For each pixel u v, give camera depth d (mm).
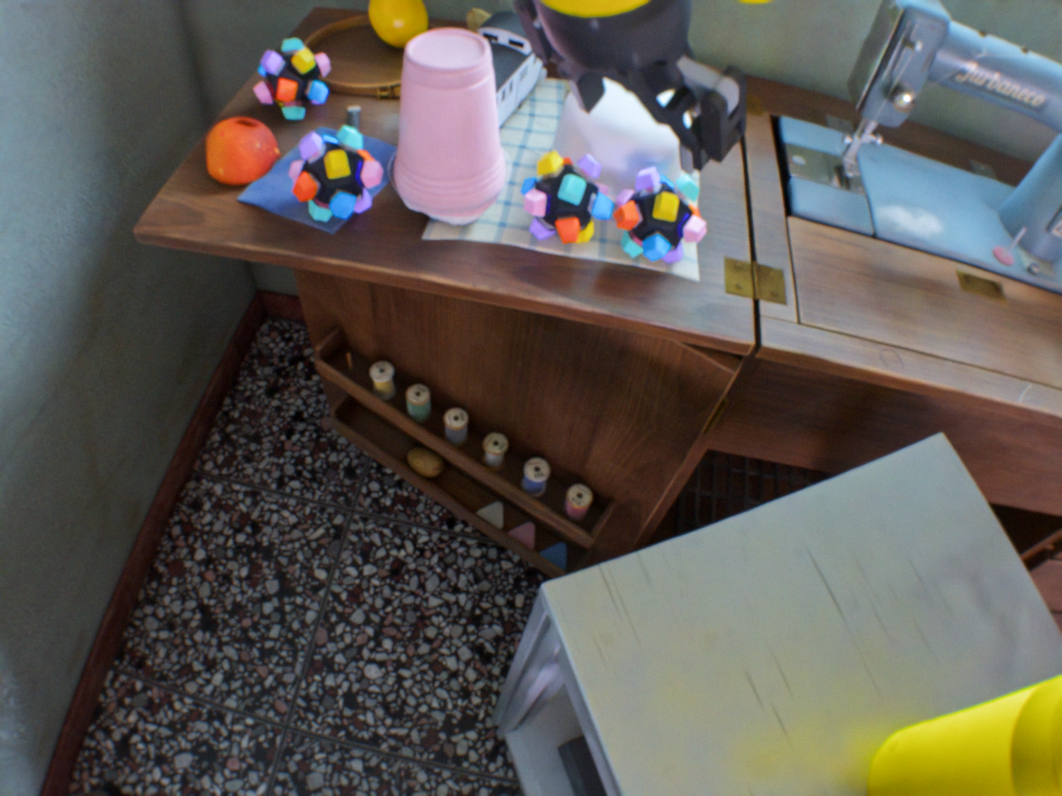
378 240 565
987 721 292
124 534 1044
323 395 1364
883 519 486
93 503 943
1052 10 643
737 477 1241
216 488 1227
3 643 747
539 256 568
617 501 799
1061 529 719
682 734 391
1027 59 502
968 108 791
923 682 413
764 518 481
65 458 858
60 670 883
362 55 739
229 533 1180
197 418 1234
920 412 593
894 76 542
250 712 1007
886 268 602
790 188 655
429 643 1104
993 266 619
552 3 265
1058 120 523
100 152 806
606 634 426
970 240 636
